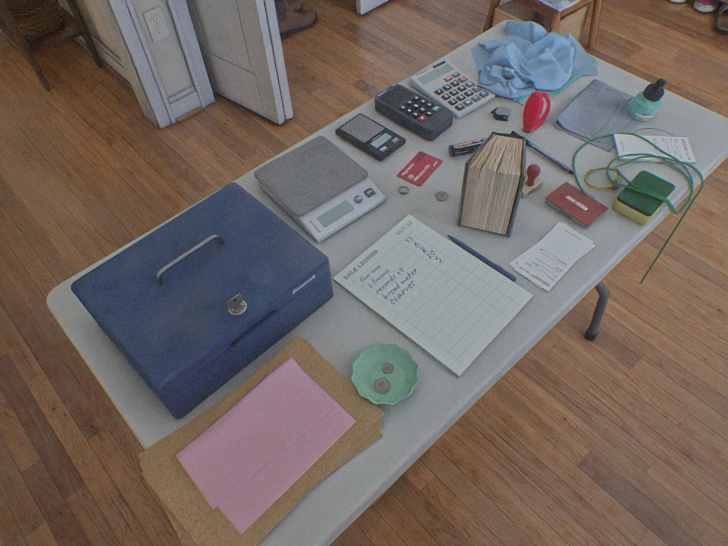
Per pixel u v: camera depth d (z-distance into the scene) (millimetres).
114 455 1517
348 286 911
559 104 1187
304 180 1023
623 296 1772
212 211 892
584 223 967
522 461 1472
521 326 864
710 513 1381
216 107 2424
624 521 1377
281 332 848
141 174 2184
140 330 762
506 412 1554
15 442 1548
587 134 1121
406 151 1114
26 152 2285
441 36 2702
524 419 1541
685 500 1401
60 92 2527
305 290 829
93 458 1514
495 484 1439
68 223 2039
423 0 2911
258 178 1031
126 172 2194
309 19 2763
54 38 2446
